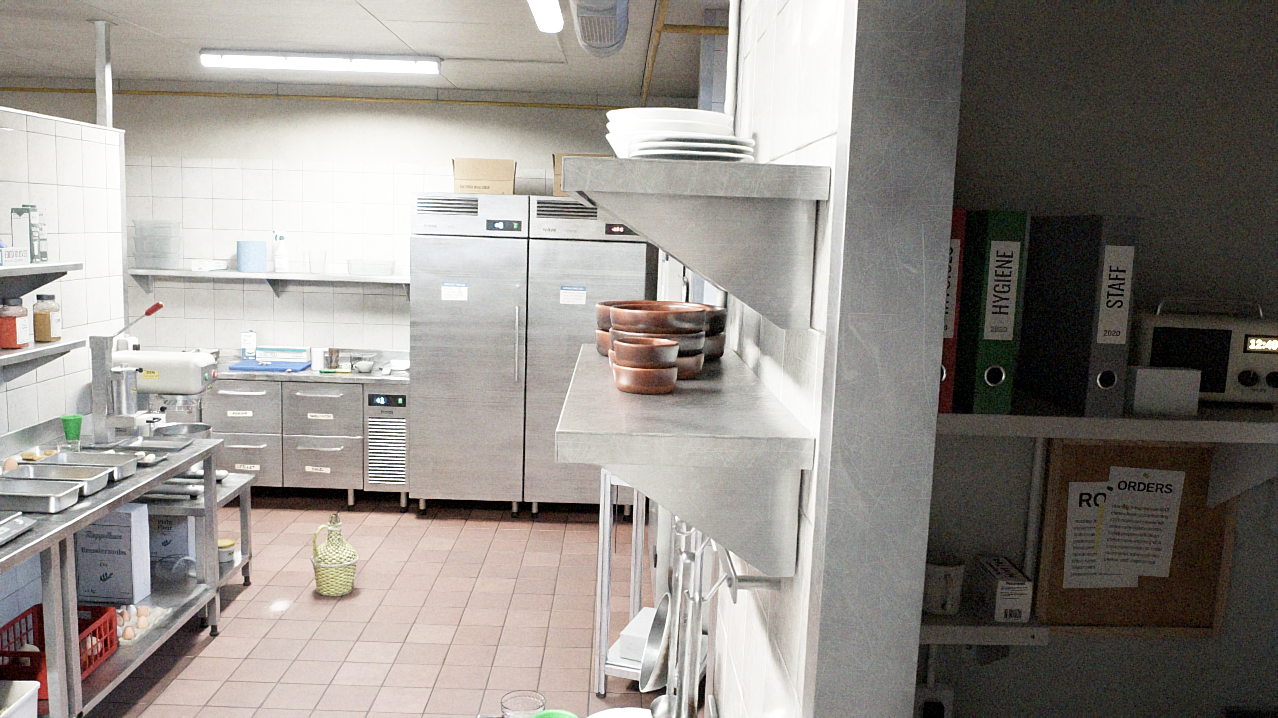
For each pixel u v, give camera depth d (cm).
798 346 113.3
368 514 607.8
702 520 108.7
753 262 105.1
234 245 653.2
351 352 661.7
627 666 377.5
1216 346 164.1
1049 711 190.7
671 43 458.9
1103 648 189.3
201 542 425.1
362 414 598.5
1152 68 175.0
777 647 120.7
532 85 614.0
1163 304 167.8
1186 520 184.5
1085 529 184.3
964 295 158.1
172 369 431.4
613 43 347.8
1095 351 152.1
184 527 463.7
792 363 116.7
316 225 652.6
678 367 136.6
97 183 436.3
